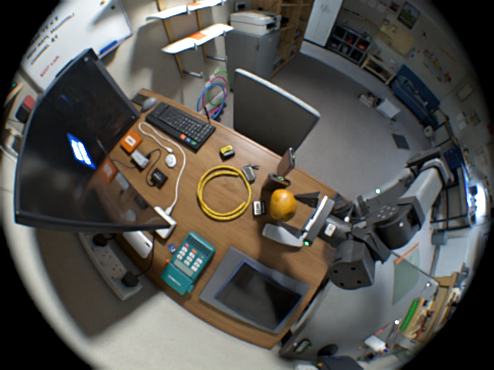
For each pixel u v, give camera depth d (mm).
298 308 336
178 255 360
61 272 102
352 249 157
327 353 214
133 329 141
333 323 285
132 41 451
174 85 938
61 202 74
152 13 412
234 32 922
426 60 1084
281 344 310
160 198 461
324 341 253
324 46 2595
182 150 535
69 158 139
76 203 98
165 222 295
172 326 225
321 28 2134
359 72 2301
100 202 149
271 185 408
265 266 377
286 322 301
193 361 139
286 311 312
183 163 515
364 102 1798
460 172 651
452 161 912
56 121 149
